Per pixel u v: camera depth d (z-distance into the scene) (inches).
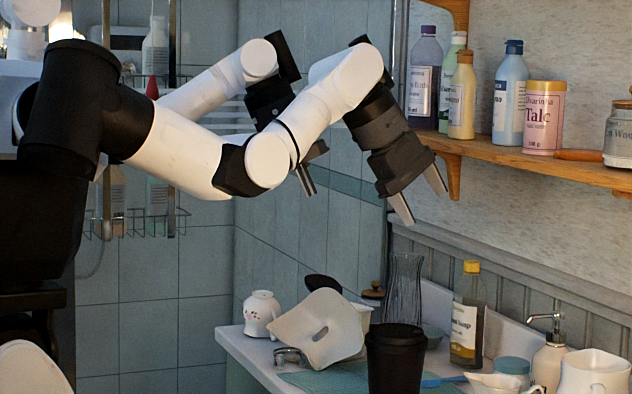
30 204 52.07
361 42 61.58
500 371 67.50
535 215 72.79
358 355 74.31
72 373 82.69
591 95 66.49
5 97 49.77
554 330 62.77
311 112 57.69
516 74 68.22
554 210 70.67
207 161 51.80
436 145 72.47
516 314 74.53
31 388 54.86
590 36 66.36
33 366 54.74
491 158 65.86
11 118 49.99
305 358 72.29
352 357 73.91
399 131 60.89
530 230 73.44
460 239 80.41
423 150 62.82
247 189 53.15
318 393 66.57
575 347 68.15
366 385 68.47
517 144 69.08
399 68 90.38
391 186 61.27
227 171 52.22
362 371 71.40
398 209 62.53
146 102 49.57
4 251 52.09
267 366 71.95
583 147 67.45
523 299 73.65
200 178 51.93
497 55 76.60
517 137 68.97
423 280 84.54
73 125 46.09
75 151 45.74
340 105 58.40
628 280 63.77
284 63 69.02
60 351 81.99
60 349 81.96
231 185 52.40
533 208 72.99
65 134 45.81
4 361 53.66
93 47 47.43
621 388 54.95
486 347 75.48
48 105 46.29
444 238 82.39
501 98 68.81
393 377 56.80
